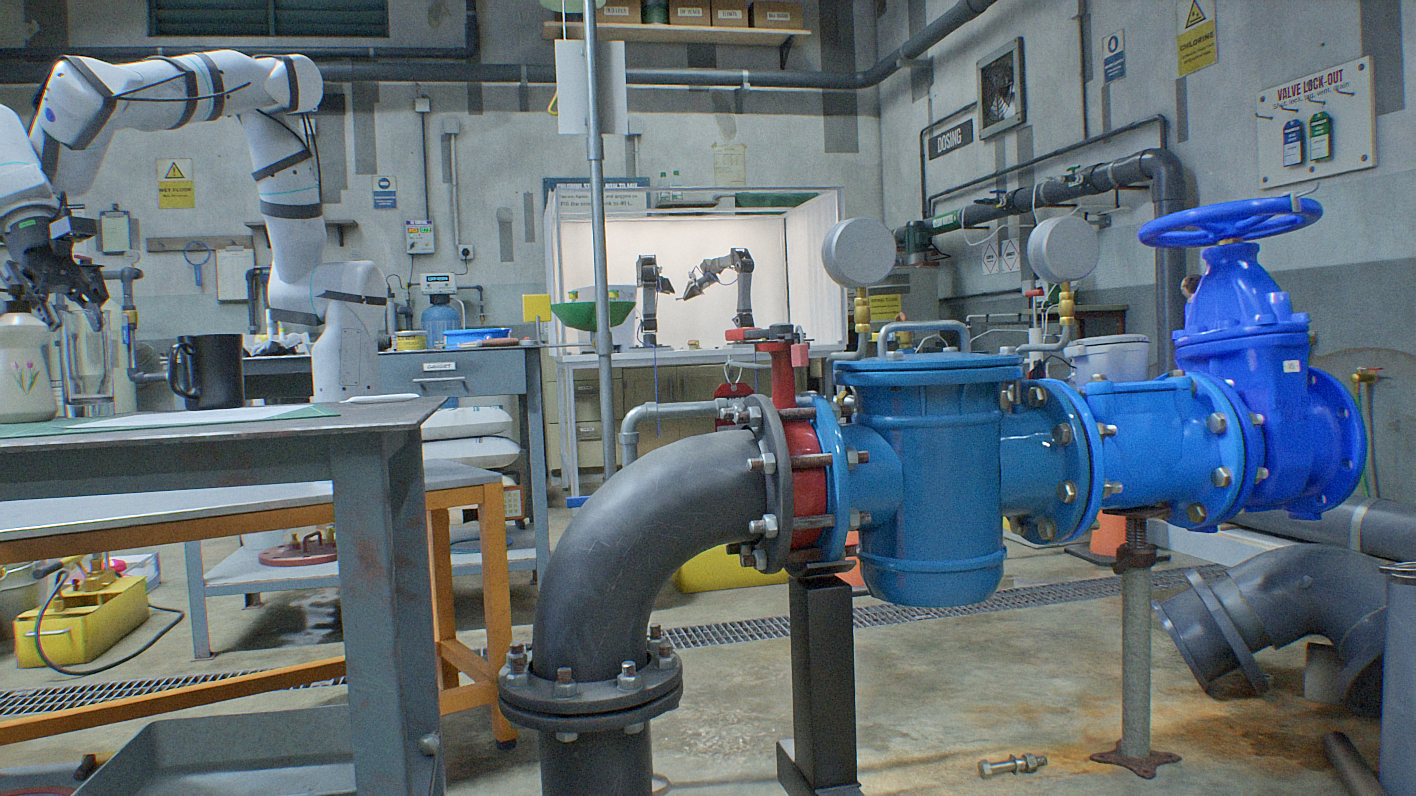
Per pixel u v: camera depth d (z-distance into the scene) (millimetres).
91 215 5285
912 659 2242
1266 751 1641
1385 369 2758
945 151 5458
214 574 2535
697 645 2464
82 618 2402
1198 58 3439
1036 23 4471
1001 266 4936
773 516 1367
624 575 1350
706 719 1934
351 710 917
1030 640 2335
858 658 2268
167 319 5408
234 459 893
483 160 5781
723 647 2397
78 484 861
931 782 1609
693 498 1369
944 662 2210
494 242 5819
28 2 5147
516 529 3047
